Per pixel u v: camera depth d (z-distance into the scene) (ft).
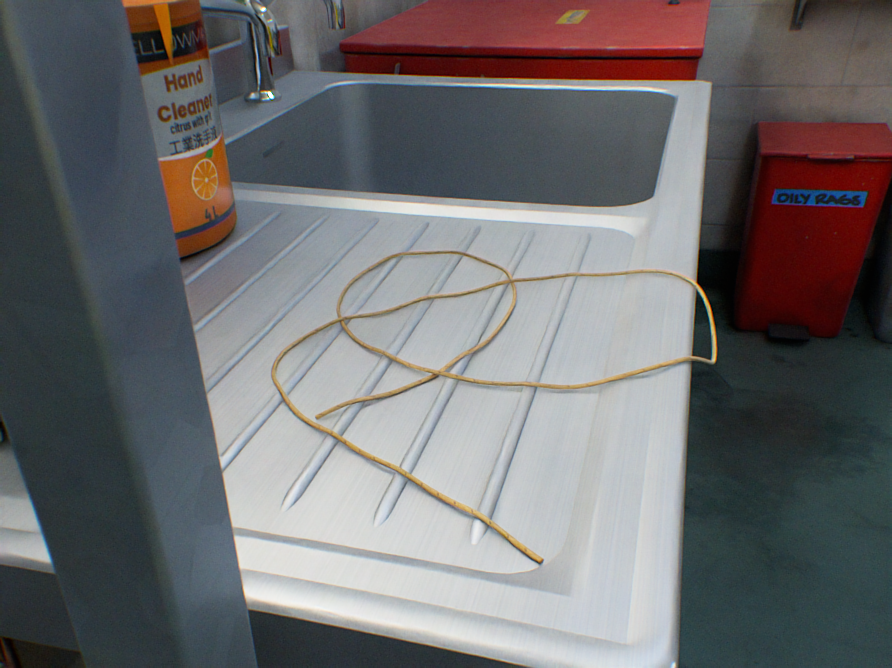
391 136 3.980
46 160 0.385
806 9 7.505
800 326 7.822
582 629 1.019
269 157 3.333
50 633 1.210
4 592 1.189
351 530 1.214
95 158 0.409
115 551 0.513
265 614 1.066
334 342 1.722
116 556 0.515
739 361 7.520
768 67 7.789
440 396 1.511
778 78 7.812
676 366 1.550
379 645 1.035
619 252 2.101
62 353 0.442
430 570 1.110
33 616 1.200
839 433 6.531
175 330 0.490
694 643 4.787
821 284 7.596
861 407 6.836
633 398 1.467
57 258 0.411
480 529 1.200
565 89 3.671
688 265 1.950
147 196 0.451
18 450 0.490
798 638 4.819
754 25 7.658
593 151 3.758
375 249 2.163
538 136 3.793
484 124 3.834
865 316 8.200
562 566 1.120
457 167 3.961
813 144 7.213
